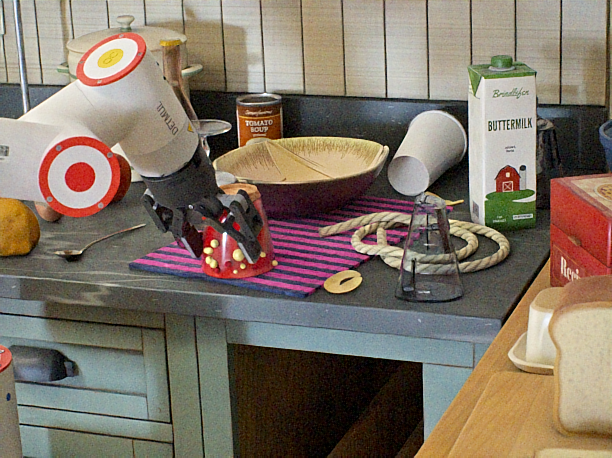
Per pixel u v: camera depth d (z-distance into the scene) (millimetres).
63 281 1787
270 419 1981
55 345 1870
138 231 1960
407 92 2233
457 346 1669
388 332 1654
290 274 1757
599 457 1204
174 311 1744
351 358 2281
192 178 1635
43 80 2447
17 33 2319
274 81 2303
